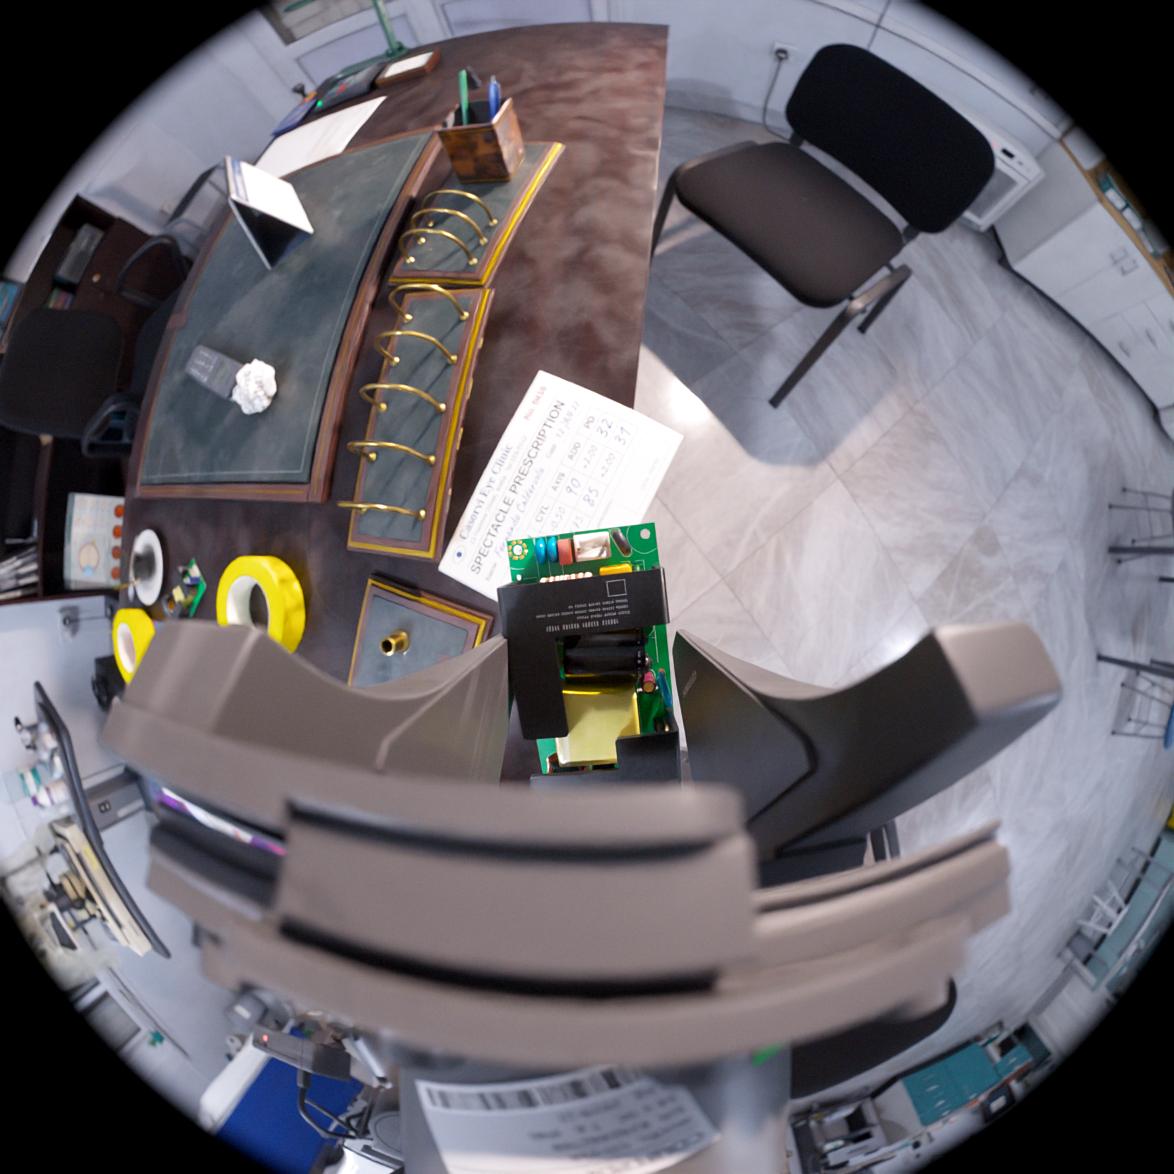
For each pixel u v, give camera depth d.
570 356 0.381
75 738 0.888
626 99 0.350
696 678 0.115
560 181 0.367
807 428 1.086
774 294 1.065
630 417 0.381
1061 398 0.983
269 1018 1.476
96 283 0.524
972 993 1.145
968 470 1.053
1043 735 1.069
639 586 0.125
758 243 0.639
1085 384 0.954
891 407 1.063
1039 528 1.036
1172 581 0.820
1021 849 1.093
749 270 1.064
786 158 0.586
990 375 1.018
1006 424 1.026
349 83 0.326
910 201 0.514
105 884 0.433
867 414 1.070
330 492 0.401
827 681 1.120
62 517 0.835
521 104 0.359
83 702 0.984
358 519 0.362
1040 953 1.097
